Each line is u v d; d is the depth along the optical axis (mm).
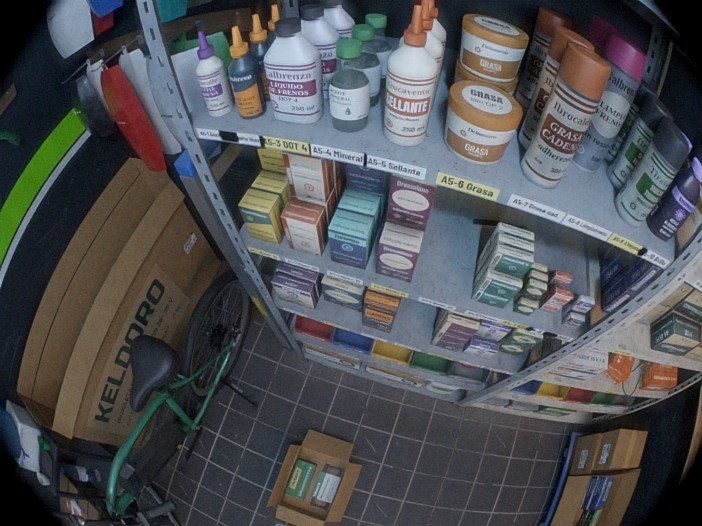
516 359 926
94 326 1027
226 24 637
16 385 675
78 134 925
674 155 222
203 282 1851
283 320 1154
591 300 566
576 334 615
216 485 1328
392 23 575
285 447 1463
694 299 436
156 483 1282
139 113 777
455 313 801
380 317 900
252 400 1584
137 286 1292
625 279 557
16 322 734
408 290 680
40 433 653
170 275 1526
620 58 228
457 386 1219
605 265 669
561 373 866
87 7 413
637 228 346
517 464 1363
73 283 1093
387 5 539
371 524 1247
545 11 313
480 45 337
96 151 1068
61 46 491
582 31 403
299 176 603
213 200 615
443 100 466
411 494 1329
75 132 903
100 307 1058
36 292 870
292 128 428
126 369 1277
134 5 580
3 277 646
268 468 1401
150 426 1462
